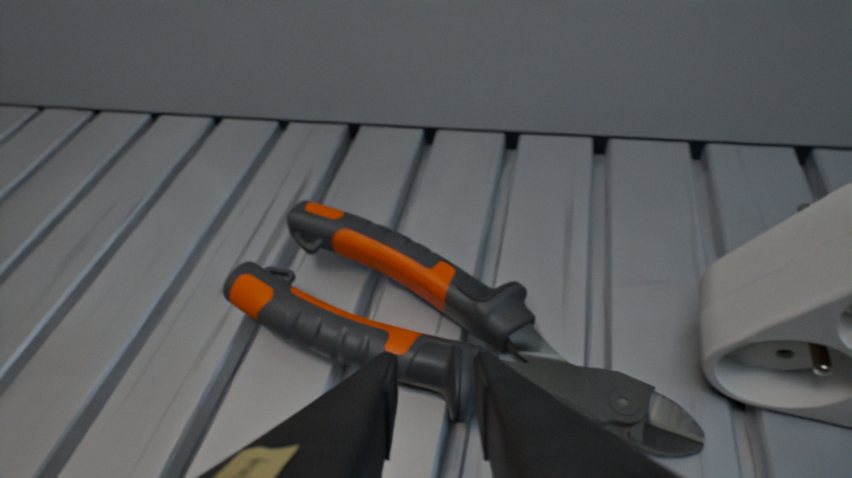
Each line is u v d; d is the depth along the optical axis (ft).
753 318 0.534
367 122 1.093
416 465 0.618
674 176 0.892
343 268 0.837
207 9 0.981
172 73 1.120
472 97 0.987
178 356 0.759
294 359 0.734
